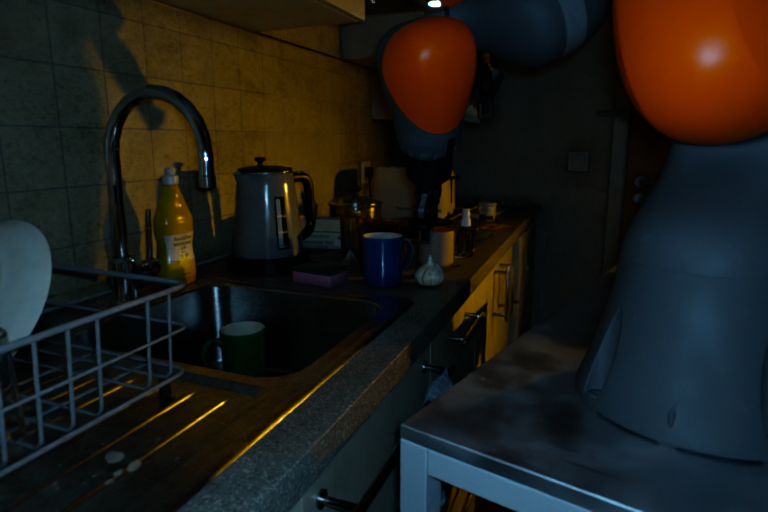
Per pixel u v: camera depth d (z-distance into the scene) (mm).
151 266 948
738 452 469
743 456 468
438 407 571
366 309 932
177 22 1104
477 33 788
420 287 1024
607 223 2283
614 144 2218
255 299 1018
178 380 634
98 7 930
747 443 469
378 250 999
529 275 2180
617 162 2226
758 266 471
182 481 433
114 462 470
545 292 2449
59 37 867
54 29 858
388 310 877
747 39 410
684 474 453
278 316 1003
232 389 608
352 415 570
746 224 481
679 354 497
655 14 445
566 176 2324
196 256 1211
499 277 1645
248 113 1352
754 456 467
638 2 462
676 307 501
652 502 418
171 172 998
